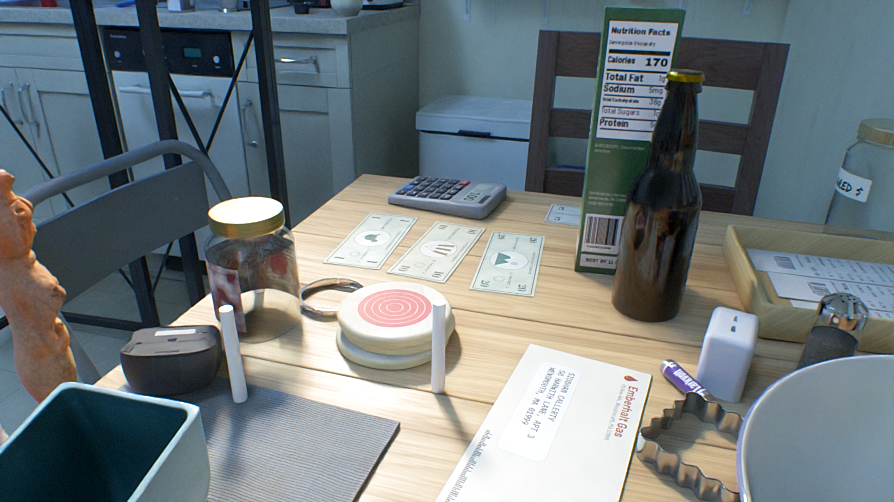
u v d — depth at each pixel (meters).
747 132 1.027
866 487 0.352
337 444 0.426
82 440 0.344
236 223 0.496
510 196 0.890
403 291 0.572
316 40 1.659
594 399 0.476
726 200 1.072
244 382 0.460
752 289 0.583
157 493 0.288
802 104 1.570
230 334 0.437
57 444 0.328
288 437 0.431
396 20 1.935
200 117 1.867
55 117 2.028
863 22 1.226
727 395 0.476
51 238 0.812
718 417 0.447
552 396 0.479
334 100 1.717
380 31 1.842
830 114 1.354
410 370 0.510
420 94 2.277
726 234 0.712
